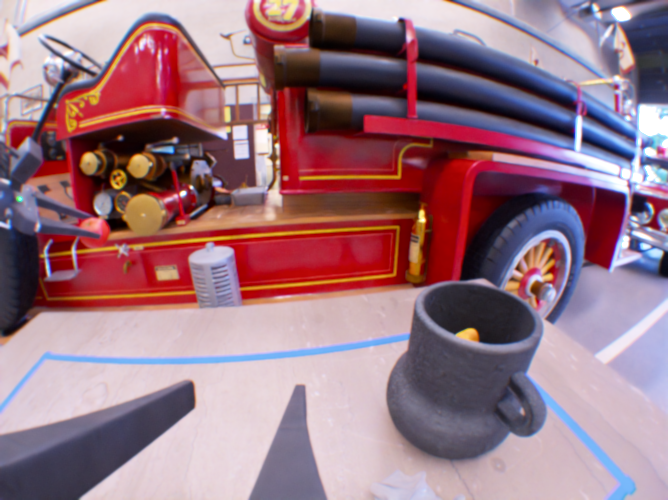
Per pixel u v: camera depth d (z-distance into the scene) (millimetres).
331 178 1075
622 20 2950
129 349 530
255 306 754
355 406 426
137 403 55
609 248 1363
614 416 286
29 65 2418
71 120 704
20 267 663
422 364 306
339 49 810
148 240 1021
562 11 3875
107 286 1041
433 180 1062
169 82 811
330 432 376
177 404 72
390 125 856
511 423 236
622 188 1100
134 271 1050
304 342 602
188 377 474
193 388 85
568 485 213
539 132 995
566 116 987
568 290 1317
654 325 1343
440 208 1035
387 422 390
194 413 392
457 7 3701
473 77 865
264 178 7085
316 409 421
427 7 3650
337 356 556
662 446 178
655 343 1153
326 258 1215
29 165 225
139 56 697
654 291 1859
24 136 829
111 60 664
